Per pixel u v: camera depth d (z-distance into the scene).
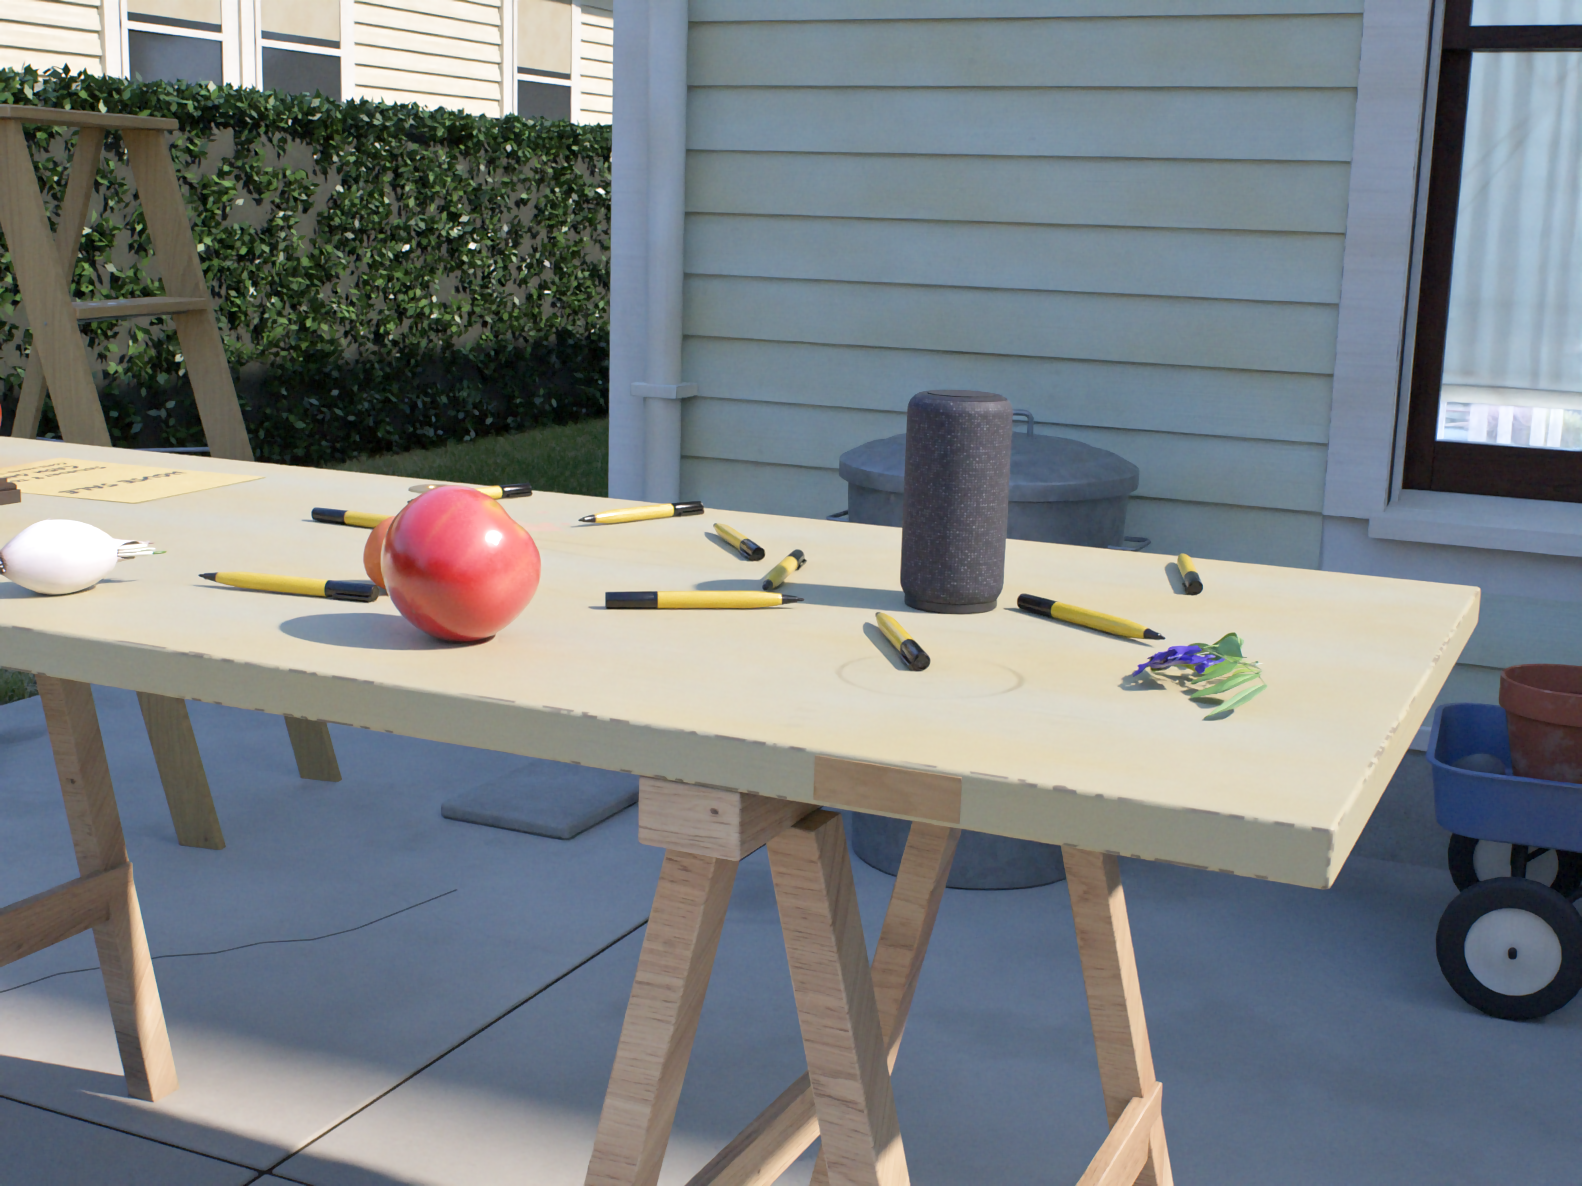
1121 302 3.319
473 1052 2.435
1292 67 3.132
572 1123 2.256
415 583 1.307
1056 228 3.346
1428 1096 2.392
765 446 3.640
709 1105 2.311
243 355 6.994
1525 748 2.735
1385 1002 2.676
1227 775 1.084
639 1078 1.305
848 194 3.488
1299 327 3.199
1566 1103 2.384
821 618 1.465
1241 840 1.017
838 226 3.513
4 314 6.041
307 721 3.521
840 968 1.227
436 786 3.523
